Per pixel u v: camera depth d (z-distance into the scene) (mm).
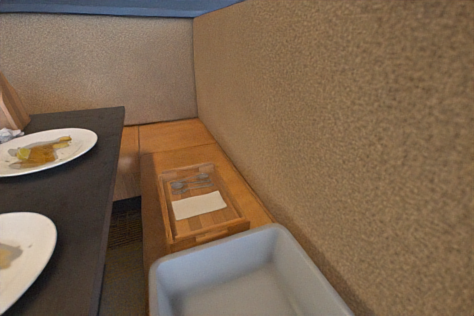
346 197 435
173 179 983
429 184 294
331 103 430
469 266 267
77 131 701
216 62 1050
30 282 272
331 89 425
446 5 252
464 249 270
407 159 315
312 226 563
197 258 526
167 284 515
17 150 607
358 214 414
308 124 505
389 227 359
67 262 320
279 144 643
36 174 522
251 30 687
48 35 1166
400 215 338
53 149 621
